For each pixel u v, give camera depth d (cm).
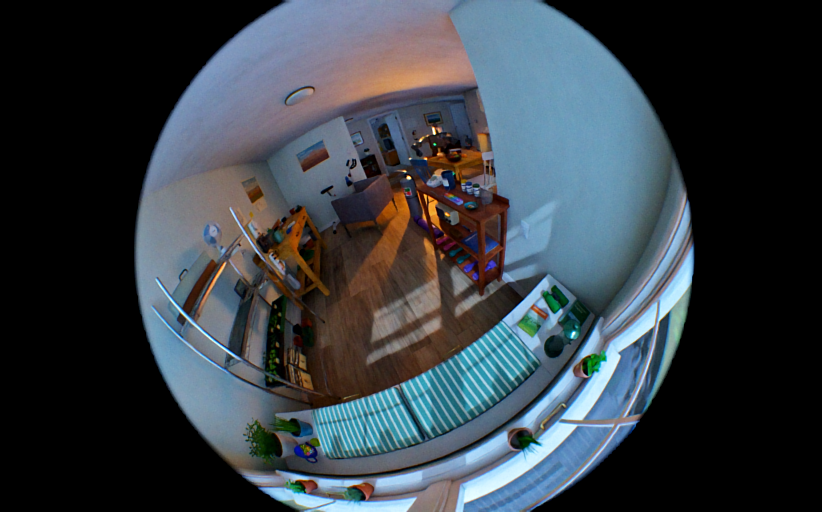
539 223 81.7
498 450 21.6
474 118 344.9
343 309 172.9
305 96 83.3
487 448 23.7
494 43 27.8
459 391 55.8
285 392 78.4
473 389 54.5
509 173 84.8
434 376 64.6
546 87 29.6
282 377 66.4
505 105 55.5
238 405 28.8
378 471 29.0
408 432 44.7
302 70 47.8
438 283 166.1
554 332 61.0
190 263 39.5
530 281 110.4
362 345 135.7
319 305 186.4
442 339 123.5
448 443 39.2
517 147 68.1
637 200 18.1
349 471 27.2
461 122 565.3
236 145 77.1
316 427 46.0
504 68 37.6
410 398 58.4
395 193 378.2
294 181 273.2
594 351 29.9
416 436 42.5
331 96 125.7
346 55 54.4
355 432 45.7
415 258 201.5
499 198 102.0
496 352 64.0
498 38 23.7
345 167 311.0
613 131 15.9
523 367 53.1
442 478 17.5
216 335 45.6
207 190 63.2
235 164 112.4
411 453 37.6
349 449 37.2
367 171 479.4
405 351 123.6
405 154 539.5
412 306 155.0
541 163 60.1
